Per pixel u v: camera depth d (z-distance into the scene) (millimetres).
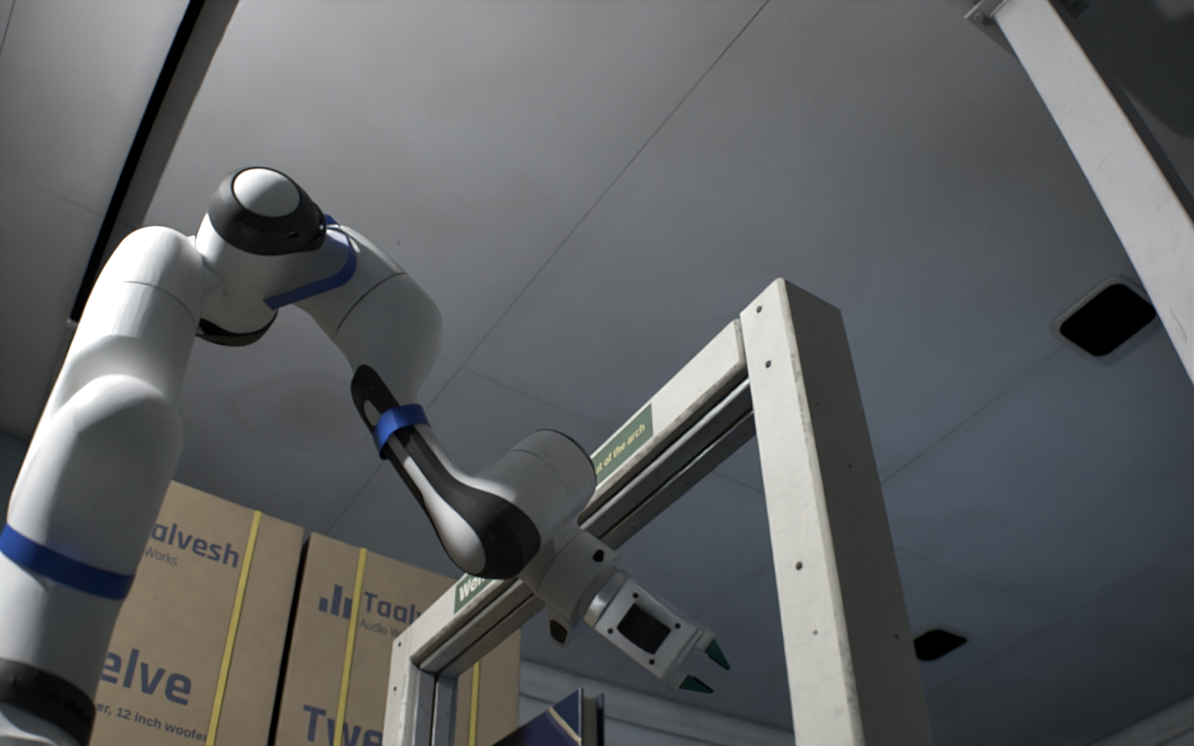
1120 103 1438
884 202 2183
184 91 1957
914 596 3397
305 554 1955
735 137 2063
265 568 1860
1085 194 2157
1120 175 1373
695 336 2480
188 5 1786
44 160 2064
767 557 3195
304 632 1832
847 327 2460
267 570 1860
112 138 2031
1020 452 2828
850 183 2146
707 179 2141
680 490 1259
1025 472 2897
